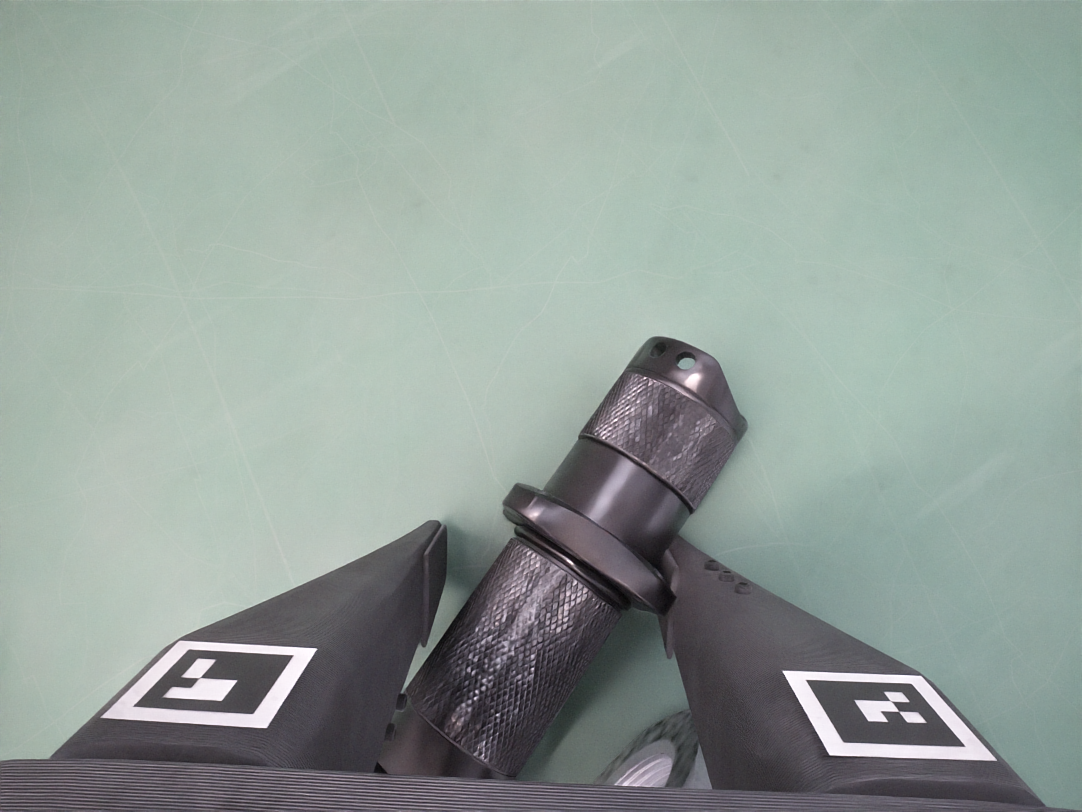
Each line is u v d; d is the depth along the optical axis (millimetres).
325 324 174
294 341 174
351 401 171
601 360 174
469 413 172
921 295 178
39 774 59
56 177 179
